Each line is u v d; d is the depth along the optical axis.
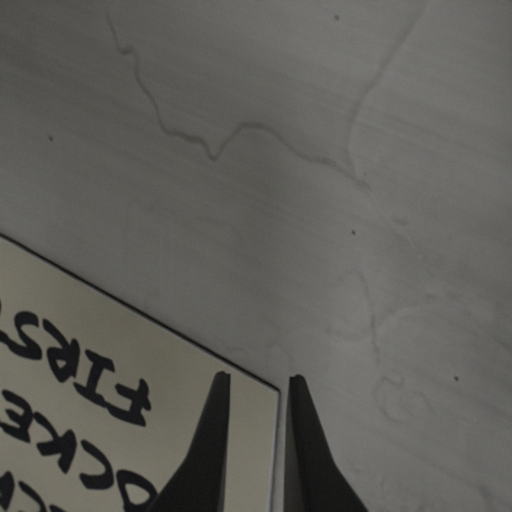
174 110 0.394
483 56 0.316
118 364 0.454
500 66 0.314
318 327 0.386
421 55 0.328
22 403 0.504
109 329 0.450
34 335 0.482
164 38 0.387
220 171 0.390
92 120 0.421
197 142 0.393
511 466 0.355
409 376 0.368
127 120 0.410
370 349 0.375
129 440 0.465
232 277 0.403
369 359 0.376
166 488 0.238
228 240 0.398
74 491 0.501
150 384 0.446
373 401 0.381
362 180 0.355
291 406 0.261
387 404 0.378
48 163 0.444
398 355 0.368
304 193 0.371
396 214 0.351
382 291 0.364
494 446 0.357
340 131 0.354
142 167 0.413
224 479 0.258
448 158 0.334
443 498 0.376
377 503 0.395
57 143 0.437
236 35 0.367
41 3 0.418
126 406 0.459
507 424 0.351
